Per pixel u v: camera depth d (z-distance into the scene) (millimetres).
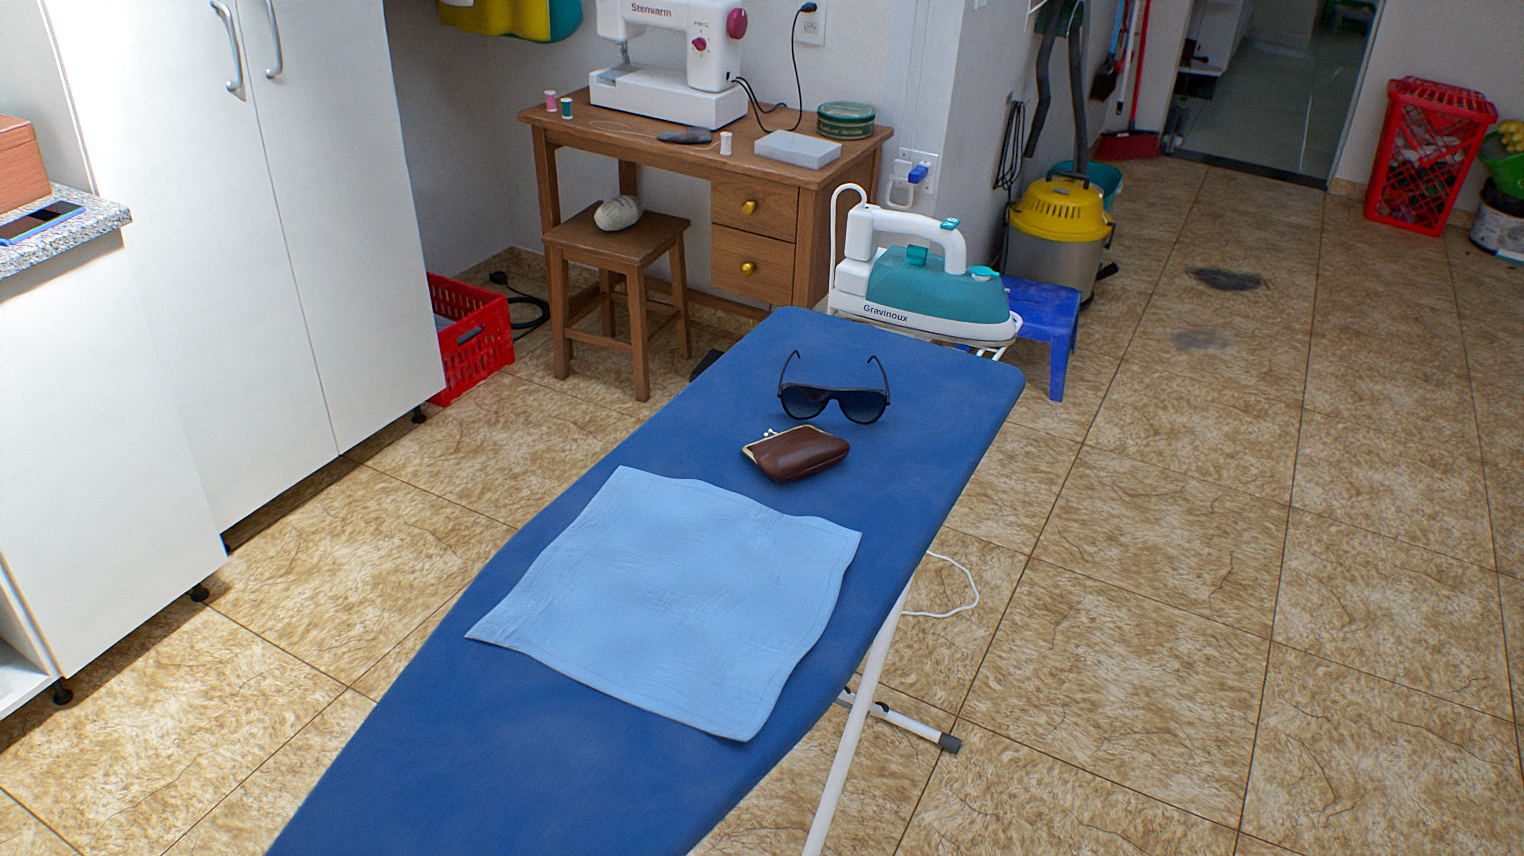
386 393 2422
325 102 2013
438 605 2090
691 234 3029
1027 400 2853
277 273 2036
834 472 1079
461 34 2935
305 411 2213
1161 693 1962
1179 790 1772
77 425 1634
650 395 2801
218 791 1687
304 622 2035
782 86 2640
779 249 2358
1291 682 1993
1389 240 3996
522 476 2468
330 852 686
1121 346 3140
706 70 2387
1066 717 1905
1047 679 1983
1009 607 2147
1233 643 2081
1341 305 3455
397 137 2214
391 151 2210
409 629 2031
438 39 2862
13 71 1590
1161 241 3854
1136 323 3274
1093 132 4561
